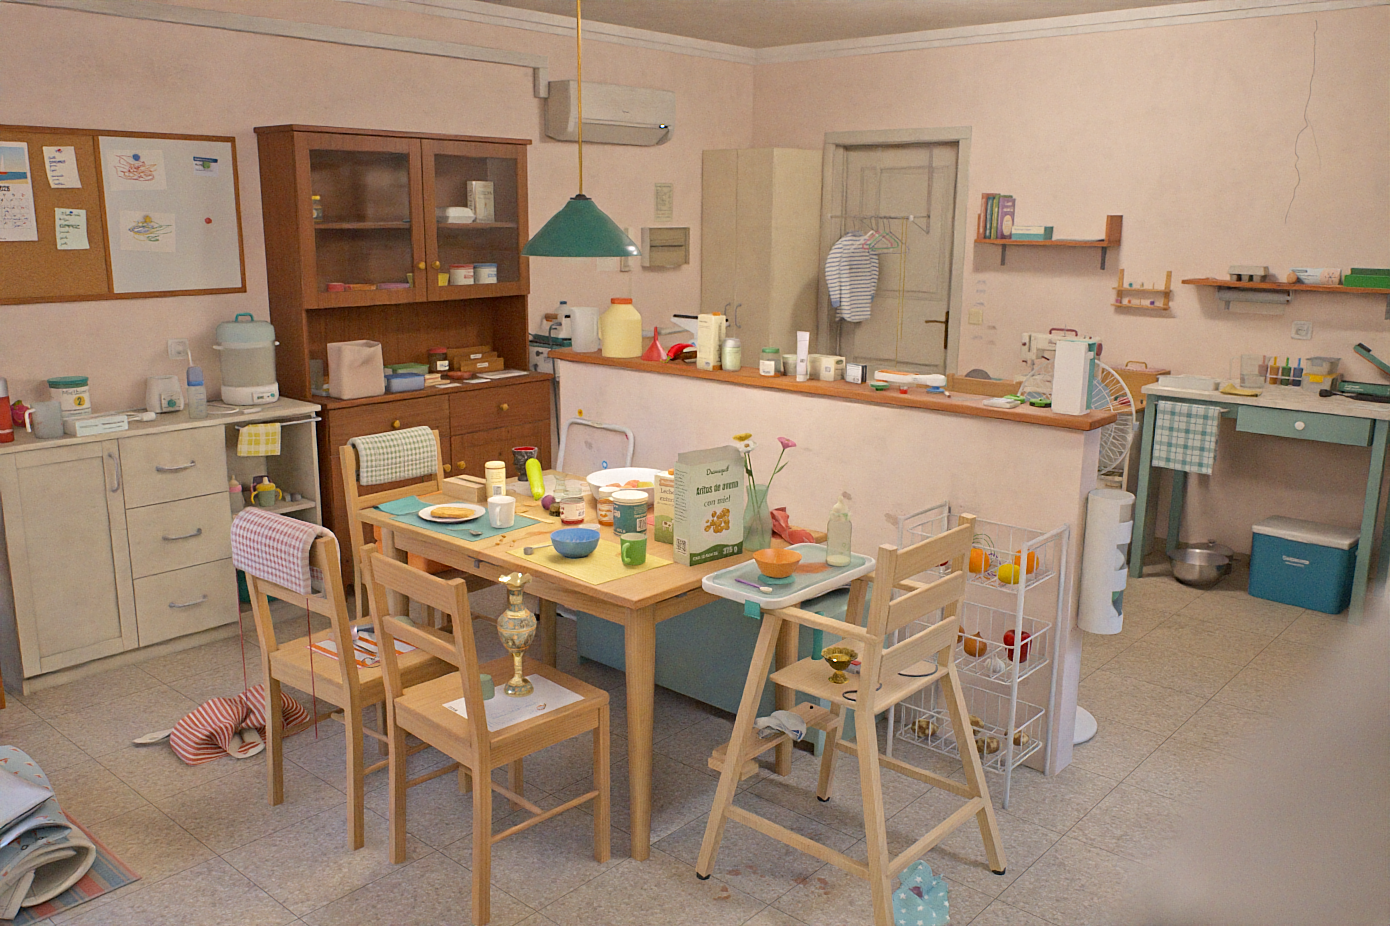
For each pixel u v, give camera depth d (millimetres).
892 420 3639
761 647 2741
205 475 4298
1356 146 4916
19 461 3809
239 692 3999
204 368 4674
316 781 3387
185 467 4191
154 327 4499
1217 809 125
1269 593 5028
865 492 3751
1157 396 5135
